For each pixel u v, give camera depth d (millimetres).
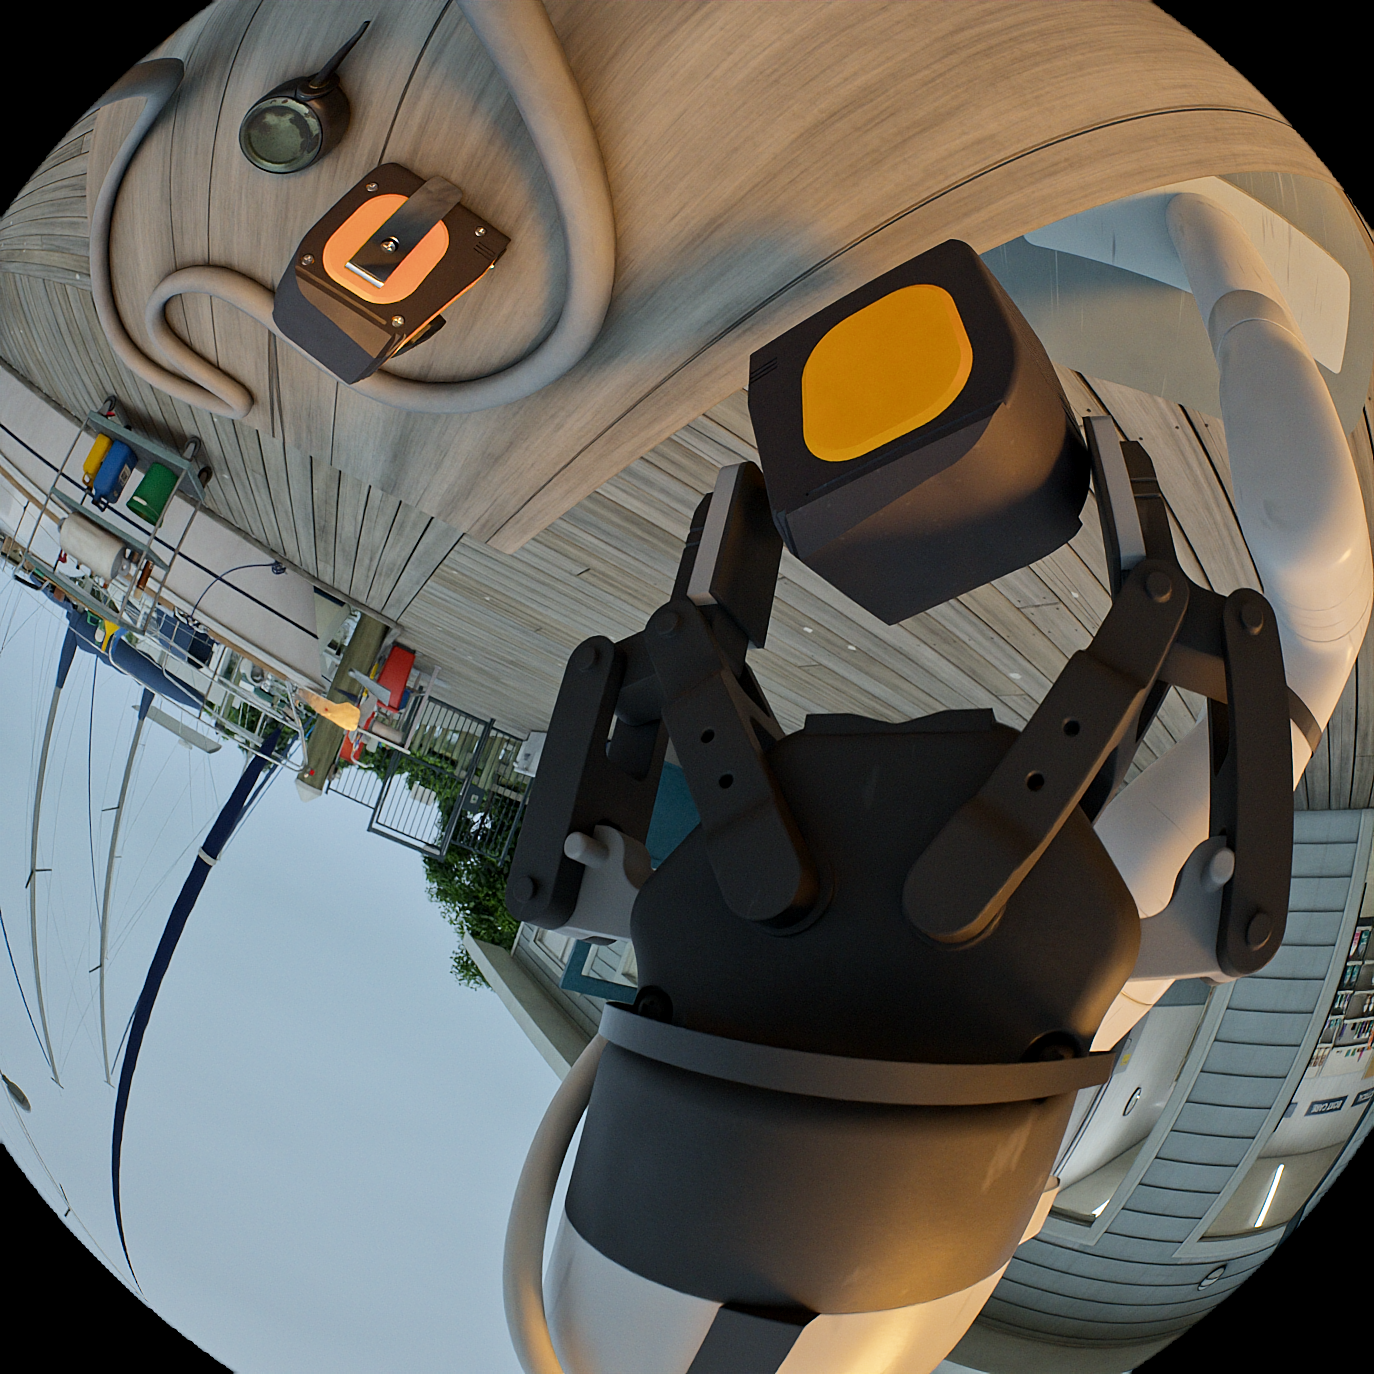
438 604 3942
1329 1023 2766
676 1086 68
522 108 126
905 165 135
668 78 126
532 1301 57
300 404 408
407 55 113
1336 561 148
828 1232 51
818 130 133
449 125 153
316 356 198
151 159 122
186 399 402
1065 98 80
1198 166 68
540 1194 77
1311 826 1720
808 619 2211
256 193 183
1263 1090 1248
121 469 2265
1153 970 69
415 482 494
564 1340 52
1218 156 56
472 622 4076
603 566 2412
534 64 103
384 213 174
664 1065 72
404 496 531
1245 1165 995
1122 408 827
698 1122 63
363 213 168
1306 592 173
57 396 2239
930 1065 58
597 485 409
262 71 94
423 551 2994
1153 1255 1058
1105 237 335
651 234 199
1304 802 1721
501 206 197
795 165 150
